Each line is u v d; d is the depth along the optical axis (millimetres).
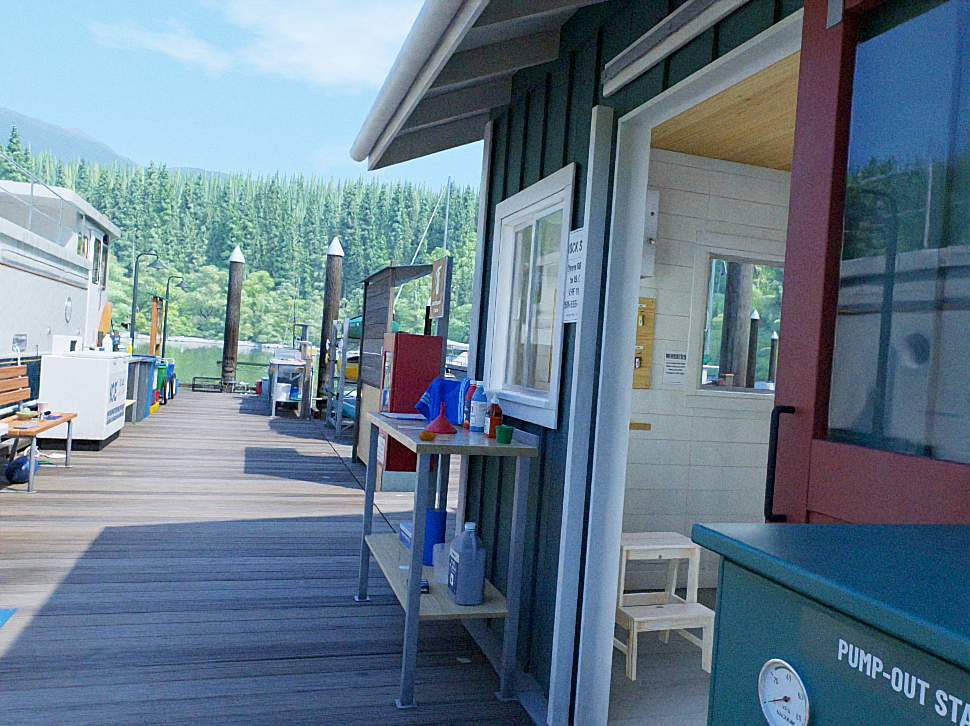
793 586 757
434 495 4009
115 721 2376
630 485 4171
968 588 718
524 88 3447
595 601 2497
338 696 2656
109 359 7592
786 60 2890
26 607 3273
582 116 2835
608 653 2517
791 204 1565
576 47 2911
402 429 2988
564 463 2730
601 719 2516
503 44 2991
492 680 2880
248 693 2628
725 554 865
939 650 595
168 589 3635
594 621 2498
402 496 6386
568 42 2969
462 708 2632
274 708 2535
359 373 8007
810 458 1465
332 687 2721
